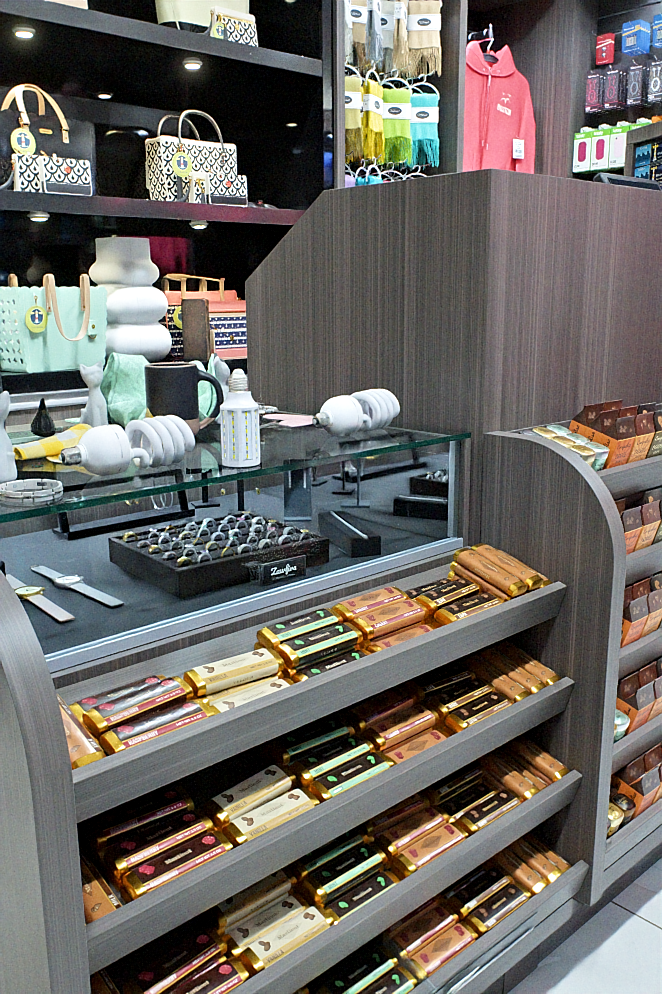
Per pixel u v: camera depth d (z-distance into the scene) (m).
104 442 1.065
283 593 1.190
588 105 3.817
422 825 1.198
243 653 1.082
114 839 0.928
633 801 1.470
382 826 1.192
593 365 1.573
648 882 1.797
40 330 2.496
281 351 1.726
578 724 1.345
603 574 1.270
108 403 1.464
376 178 3.349
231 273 3.399
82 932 0.746
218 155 2.966
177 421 1.140
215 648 1.081
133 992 0.917
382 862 1.136
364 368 1.563
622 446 1.413
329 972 1.166
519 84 3.833
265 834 0.960
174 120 3.130
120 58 2.760
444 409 1.441
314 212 1.594
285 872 1.088
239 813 0.988
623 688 1.468
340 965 1.178
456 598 1.232
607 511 1.257
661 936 1.647
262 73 2.967
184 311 2.940
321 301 1.618
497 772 1.327
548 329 1.463
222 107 3.252
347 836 1.157
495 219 1.325
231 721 0.915
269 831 0.965
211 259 3.328
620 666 1.436
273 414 1.612
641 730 1.481
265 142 3.298
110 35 2.513
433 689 1.258
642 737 1.471
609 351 1.601
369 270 1.516
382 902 1.072
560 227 1.439
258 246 3.426
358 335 1.561
